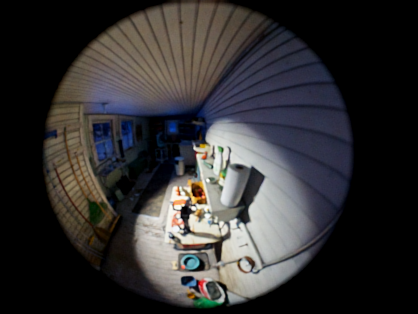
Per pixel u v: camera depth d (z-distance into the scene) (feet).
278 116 0.737
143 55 0.824
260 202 1.012
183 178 9.212
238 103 1.694
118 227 2.667
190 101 5.616
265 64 0.580
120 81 1.446
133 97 3.178
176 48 0.874
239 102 1.649
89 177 1.905
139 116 9.700
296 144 0.531
